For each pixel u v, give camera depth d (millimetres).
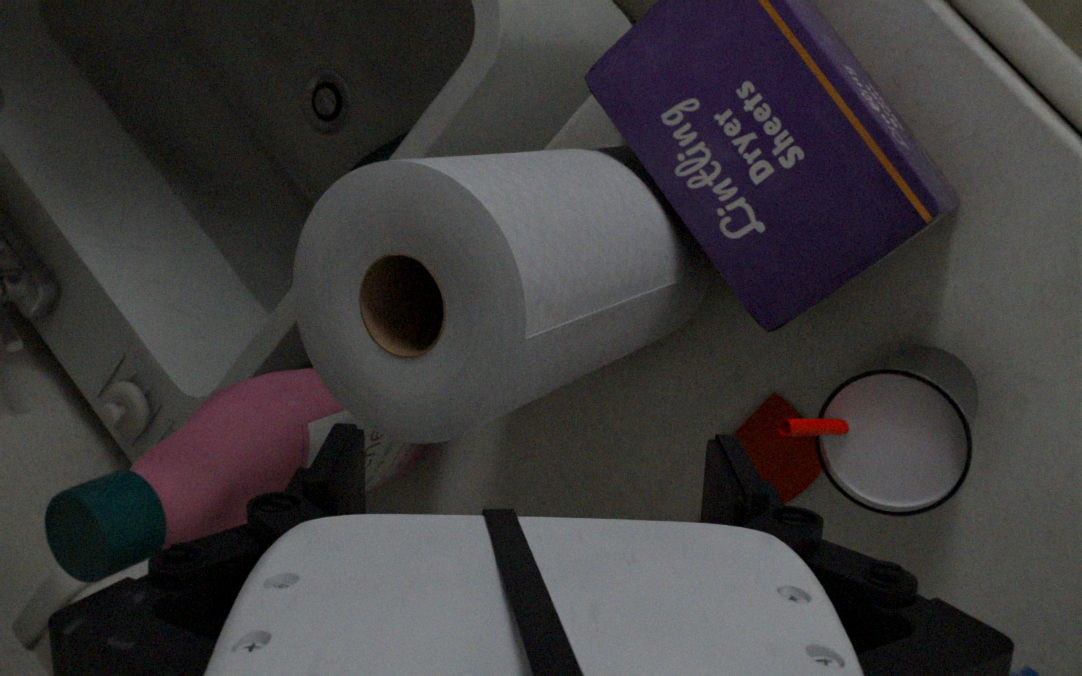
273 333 860
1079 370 532
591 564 169
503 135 883
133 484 527
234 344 1006
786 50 501
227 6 1232
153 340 948
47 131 1035
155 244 1026
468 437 728
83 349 983
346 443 241
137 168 1080
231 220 1118
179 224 1065
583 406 678
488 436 720
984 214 539
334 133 1191
